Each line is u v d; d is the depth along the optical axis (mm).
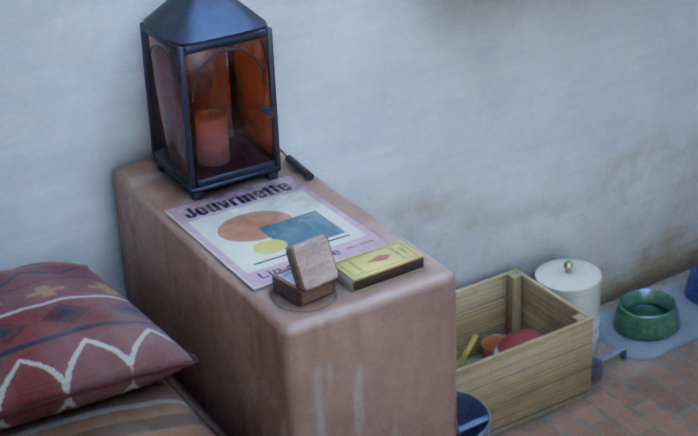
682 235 2893
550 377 2431
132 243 2129
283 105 2294
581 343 2450
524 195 2623
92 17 2081
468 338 2622
